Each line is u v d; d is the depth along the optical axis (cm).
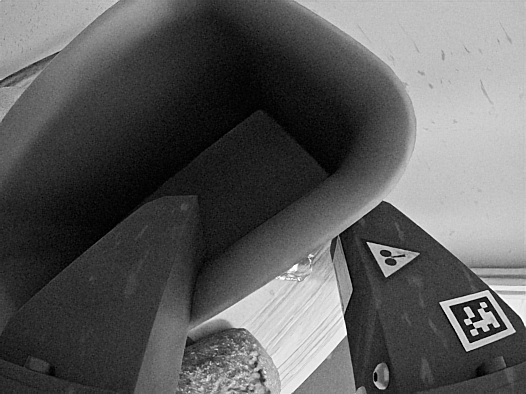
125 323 5.5
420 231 8.0
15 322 5.2
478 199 37.7
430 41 29.2
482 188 36.7
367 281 6.5
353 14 33.0
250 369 35.0
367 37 34.4
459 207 40.7
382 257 7.1
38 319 5.4
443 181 41.3
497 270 39.8
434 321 5.3
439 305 5.6
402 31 30.7
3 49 23.2
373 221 8.5
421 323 5.3
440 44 28.6
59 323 5.4
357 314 7.1
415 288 6.1
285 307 48.5
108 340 5.1
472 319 5.1
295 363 48.6
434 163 41.2
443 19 26.1
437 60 30.2
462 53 27.3
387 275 6.5
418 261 6.9
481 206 37.7
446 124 35.1
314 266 52.4
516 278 36.5
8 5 16.8
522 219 33.3
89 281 6.6
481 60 26.1
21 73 30.0
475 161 36.0
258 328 45.5
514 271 37.0
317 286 52.4
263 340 45.7
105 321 5.5
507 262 39.5
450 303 5.6
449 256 7.0
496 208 35.9
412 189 46.0
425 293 6.0
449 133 36.1
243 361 35.5
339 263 9.3
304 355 49.8
